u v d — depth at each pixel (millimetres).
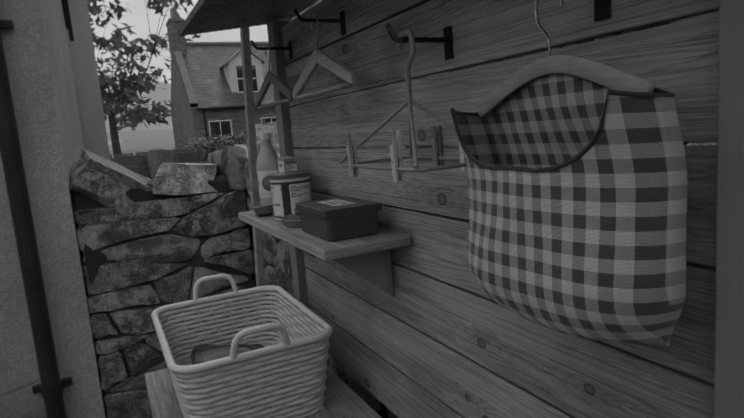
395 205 1113
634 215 486
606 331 522
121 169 2421
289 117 1636
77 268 2297
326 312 1576
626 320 503
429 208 997
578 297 522
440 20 889
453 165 744
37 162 2197
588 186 502
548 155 646
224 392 1162
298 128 1578
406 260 1102
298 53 1496
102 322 2362
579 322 534
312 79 1429
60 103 2597
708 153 528
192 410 1158
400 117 1047
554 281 541
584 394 716
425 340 1077
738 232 488
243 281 2632
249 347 1555
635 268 491
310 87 1449
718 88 487
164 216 2433
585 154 495
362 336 1360
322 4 1305
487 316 883
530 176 550
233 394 1176
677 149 483
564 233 525
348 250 1009
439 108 925
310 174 1401
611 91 462
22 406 2255
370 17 1100
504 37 760
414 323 1108
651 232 486
